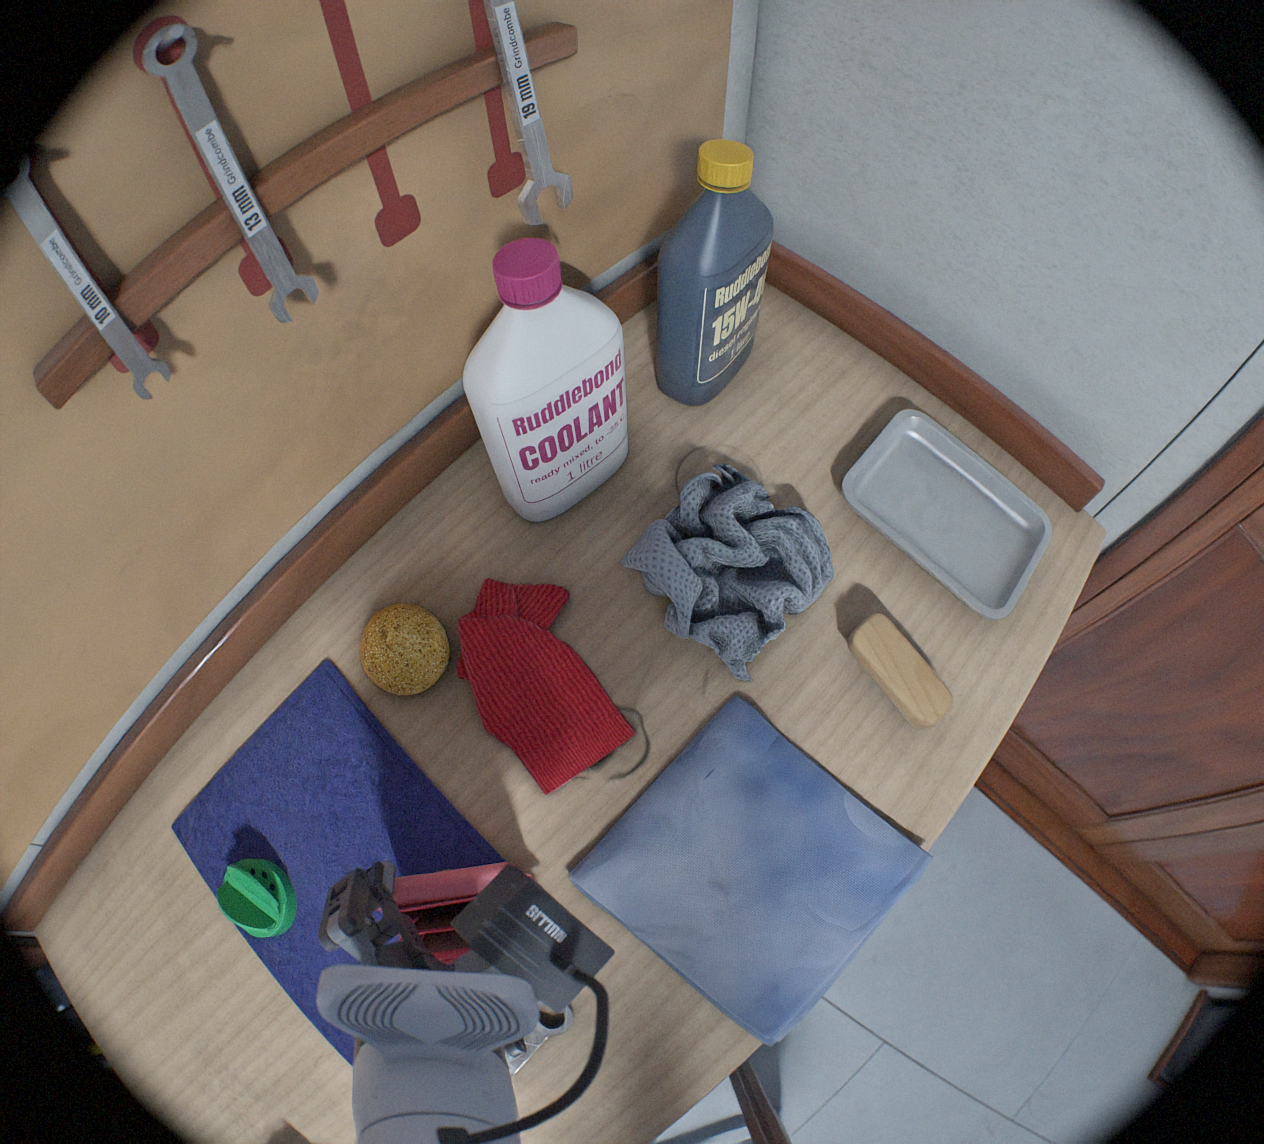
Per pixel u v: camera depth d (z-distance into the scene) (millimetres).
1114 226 373
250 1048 358
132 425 285
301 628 513
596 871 424
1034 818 1257
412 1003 199
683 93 453
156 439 306
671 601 496
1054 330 495
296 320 344
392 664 467
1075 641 875
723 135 558
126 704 392
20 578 256
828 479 568
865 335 618
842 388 609
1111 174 341
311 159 256
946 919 1178
